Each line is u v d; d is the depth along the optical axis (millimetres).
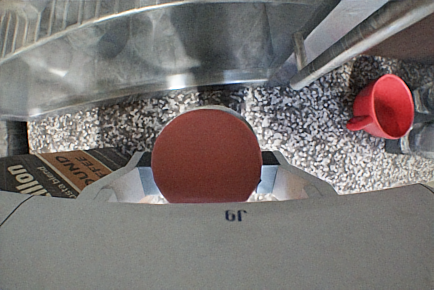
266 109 270
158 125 269
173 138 73
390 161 278
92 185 64
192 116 73
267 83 229
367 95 214
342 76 268
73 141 269
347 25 92
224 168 74
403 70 268
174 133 73
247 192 75
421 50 200
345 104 271
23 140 281
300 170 78
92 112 266
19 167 97
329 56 74
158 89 215
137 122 268
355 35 54
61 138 268
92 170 165
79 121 267
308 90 269
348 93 270
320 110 271
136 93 215
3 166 86
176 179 74
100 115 267
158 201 276
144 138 270
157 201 276
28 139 294
